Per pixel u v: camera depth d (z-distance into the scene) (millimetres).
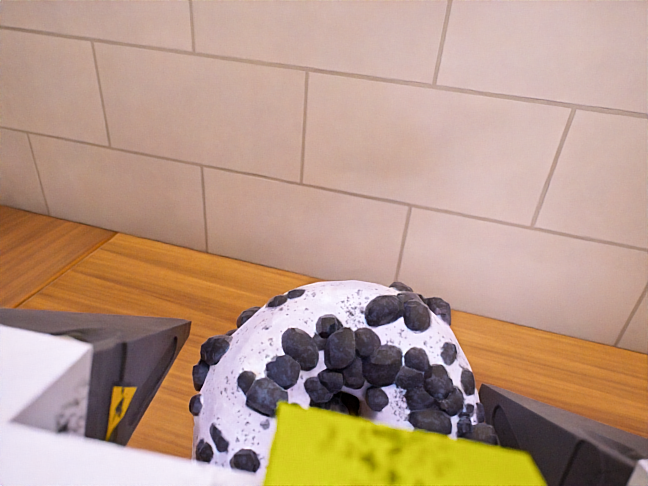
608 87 237
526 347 302
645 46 224
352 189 305
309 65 273
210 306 313
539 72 242
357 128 284
